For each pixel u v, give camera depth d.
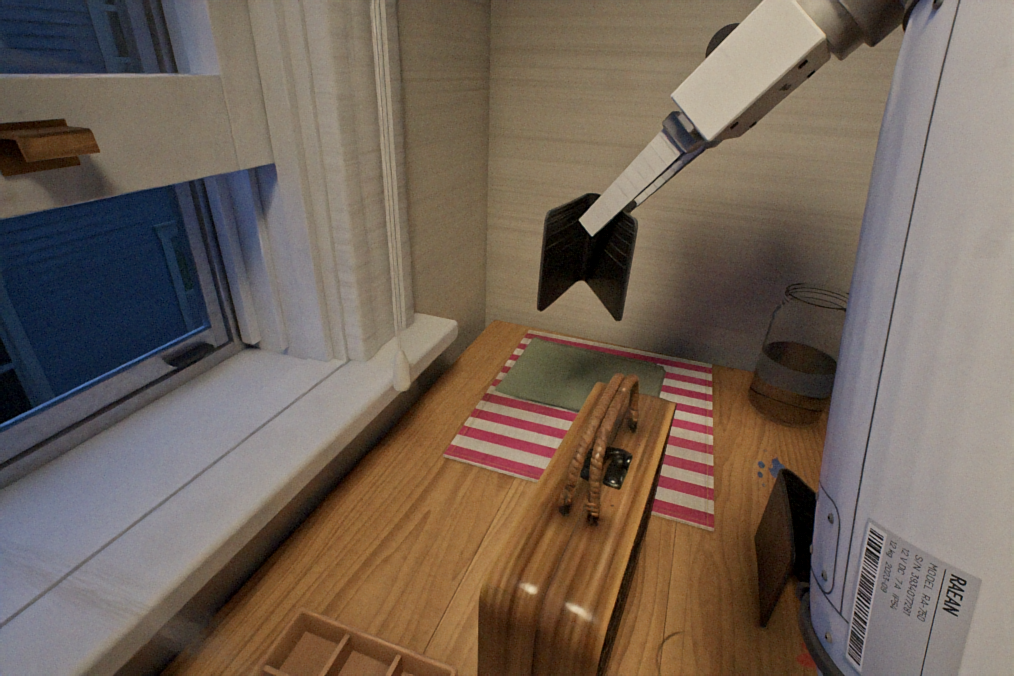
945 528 0.119
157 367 0.524
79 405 0.461
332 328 0.563
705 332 0.827
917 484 0.124
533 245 0.872
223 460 0.432
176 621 0.406
